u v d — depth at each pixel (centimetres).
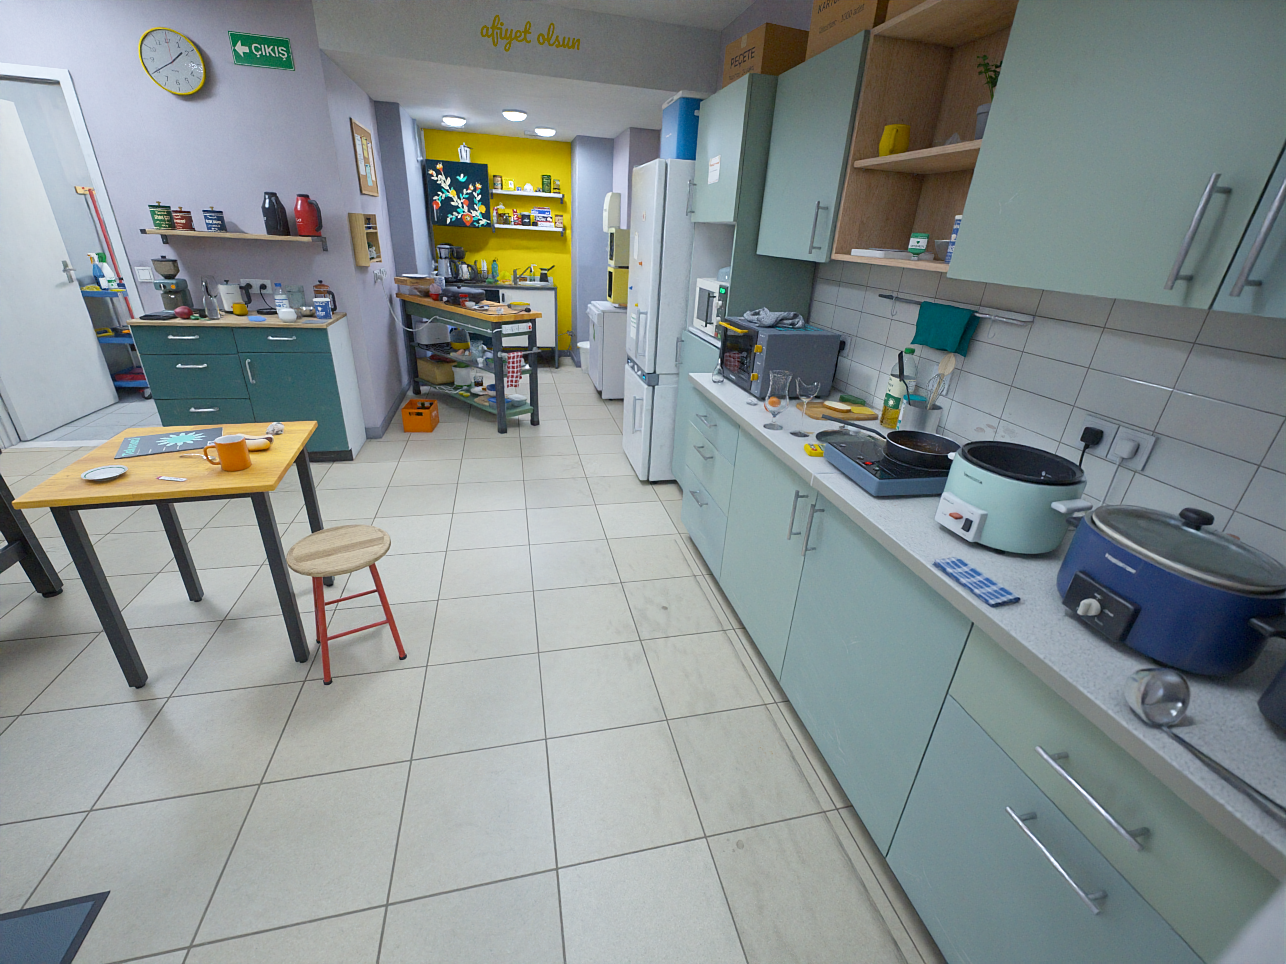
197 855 139.9
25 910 126.9
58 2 281.6
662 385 331.7
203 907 129.6
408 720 180.9
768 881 141.6
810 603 167.7
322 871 138.1
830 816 158.6
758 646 206.3
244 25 301.1
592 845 147.5
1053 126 112.1
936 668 117.8
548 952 125.2
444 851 144.0
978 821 108.8
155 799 152.5
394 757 168.3
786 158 216.6
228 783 157.8
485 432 432.0
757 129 227.4
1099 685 85.6
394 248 490.5
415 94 414.6
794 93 208.4
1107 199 102.8
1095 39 103.5
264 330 321.2
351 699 187.4
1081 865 88.7
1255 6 81.6
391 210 478.2
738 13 324.1
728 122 239.7
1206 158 88.2
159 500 165.3
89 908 127.7
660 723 185.4
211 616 221.5
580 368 645.4
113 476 163.8
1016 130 120.1
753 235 244.9
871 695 140.4
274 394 336.5
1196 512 90.3
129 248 329.1
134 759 163.0
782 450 174.7
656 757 173.3
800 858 147.3
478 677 199.6
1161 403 124.2
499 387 415.2
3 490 208.7
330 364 336.9
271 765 163.6
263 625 218.3
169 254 334.8
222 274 345.2
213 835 144.5
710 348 274.6
